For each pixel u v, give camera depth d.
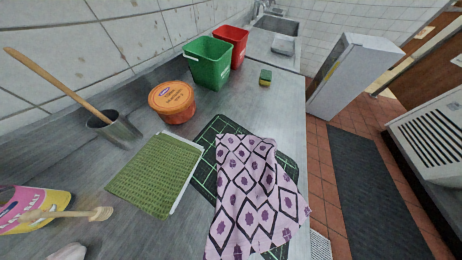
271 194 0.249
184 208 0.256
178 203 0.261
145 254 0.216
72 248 0.198
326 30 1.975
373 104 2.099
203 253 0.220
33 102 0.255
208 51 0.548
